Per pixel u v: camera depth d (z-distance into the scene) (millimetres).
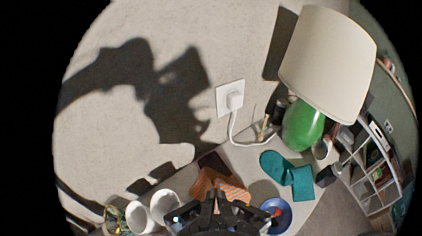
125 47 72
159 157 257
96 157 114
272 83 369
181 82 184
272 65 305
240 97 266
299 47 161
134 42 78
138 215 204
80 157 73
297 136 324
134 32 66
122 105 125
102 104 91
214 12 117
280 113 413
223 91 253
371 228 559
